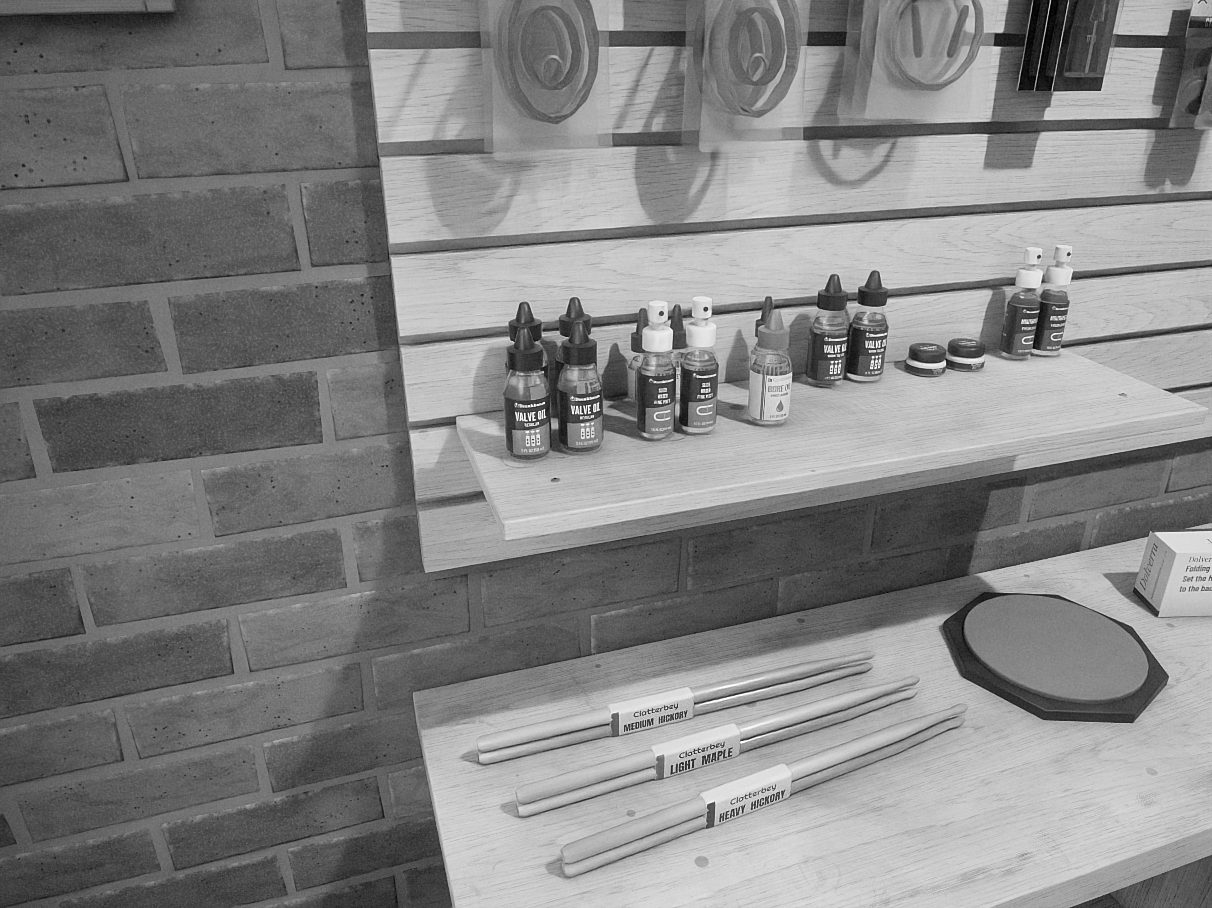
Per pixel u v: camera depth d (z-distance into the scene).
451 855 0.714
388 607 0.861
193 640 0.810
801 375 0.869
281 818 0.921
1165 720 0.848
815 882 0.689
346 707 0.893
